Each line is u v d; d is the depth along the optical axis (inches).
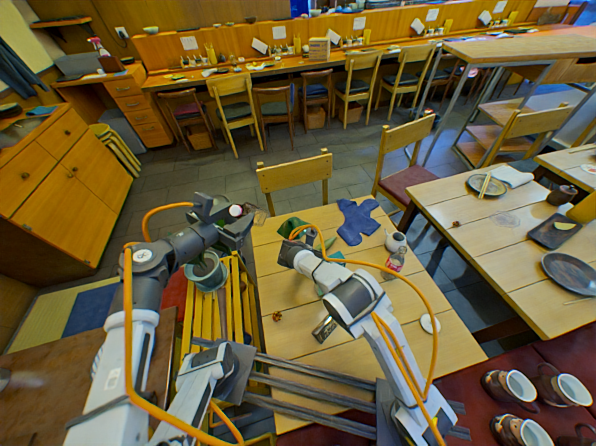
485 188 37.85
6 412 32.95
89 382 34.91
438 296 26.99
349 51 104.89
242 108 94.21
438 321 24.76
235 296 38.43
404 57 94.26
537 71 60.17
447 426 14.68
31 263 53.44
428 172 58.71
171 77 89.05
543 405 27.27
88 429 7.93
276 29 96.87
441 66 119.66
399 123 113.94
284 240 22.63
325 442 26.16
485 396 28.13
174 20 91.45
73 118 65.30
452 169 86.28
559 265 28.43
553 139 80.23
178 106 97.71
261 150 103.56
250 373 22.12
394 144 51.17
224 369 17.00
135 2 85.07
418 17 107.71
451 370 22.02
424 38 112.25
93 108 97.27
